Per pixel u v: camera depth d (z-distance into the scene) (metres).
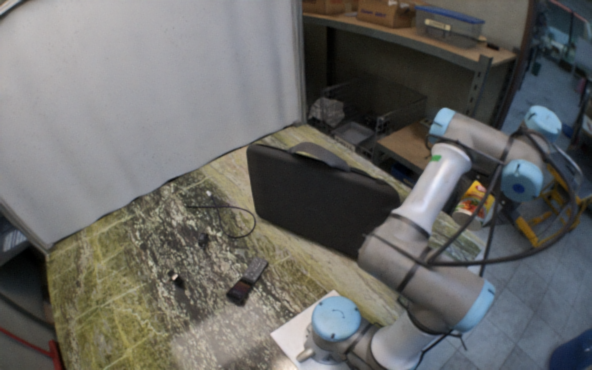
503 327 1.312
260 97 1.122
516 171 0.293
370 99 1.760
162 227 0.929
